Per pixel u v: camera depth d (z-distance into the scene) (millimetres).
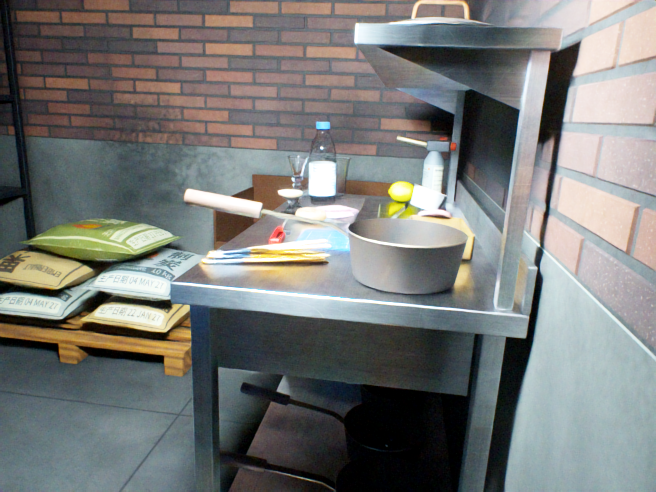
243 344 923
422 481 1151
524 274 774
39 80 2559
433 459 1335
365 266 858
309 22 2300
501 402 967
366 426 1432
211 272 909
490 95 727
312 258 983
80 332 2174
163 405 1860
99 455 1580
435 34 691
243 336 918
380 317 809
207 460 957
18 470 1500
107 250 2121
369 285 865
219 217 2053
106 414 1790
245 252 974
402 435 1417
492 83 722
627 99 520
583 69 659
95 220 2398
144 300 2180
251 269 937
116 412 1804
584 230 619
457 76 726
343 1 2259
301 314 828
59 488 1438
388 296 829
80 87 2537
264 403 1902
